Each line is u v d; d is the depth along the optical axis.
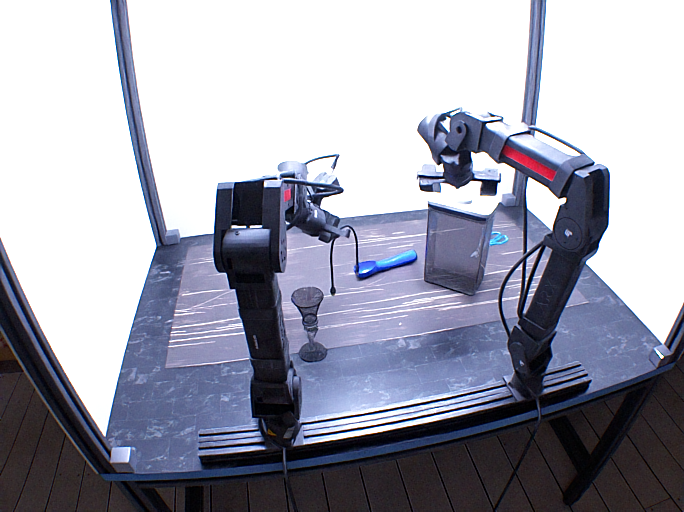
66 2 0.701
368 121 1.331
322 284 1.184
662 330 0.919
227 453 0.721
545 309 0.690
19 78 0.553
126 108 1.124
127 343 0.998
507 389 0.822
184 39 1.090
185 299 1.141
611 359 0.900
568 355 0.925
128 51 1.037
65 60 0.719
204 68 1.150
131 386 0.883
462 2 1.163
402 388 0.879
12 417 1.597
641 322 0.995
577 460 1.224
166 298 1.148
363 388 0.883
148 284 1.204
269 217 0.541
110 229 0.978
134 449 0.746
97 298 0.856
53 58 0.666
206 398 0.863
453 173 0.801
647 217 0.942
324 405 0.849
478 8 1.179
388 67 1.247
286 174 0.620
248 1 1.069
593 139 1.107
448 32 1.212
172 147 1.257
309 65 1.205
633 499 1.250
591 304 1.070
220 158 1.308
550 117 1.296
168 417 0.818
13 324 0.497
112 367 0.880
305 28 1.143
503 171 1.512
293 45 1.164
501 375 0.893
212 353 0.972
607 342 0.947
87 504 1.300
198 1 1.039
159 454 0.742
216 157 1.303
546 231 1.396
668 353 0.846
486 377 0.891
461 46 1.242
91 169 0.876
